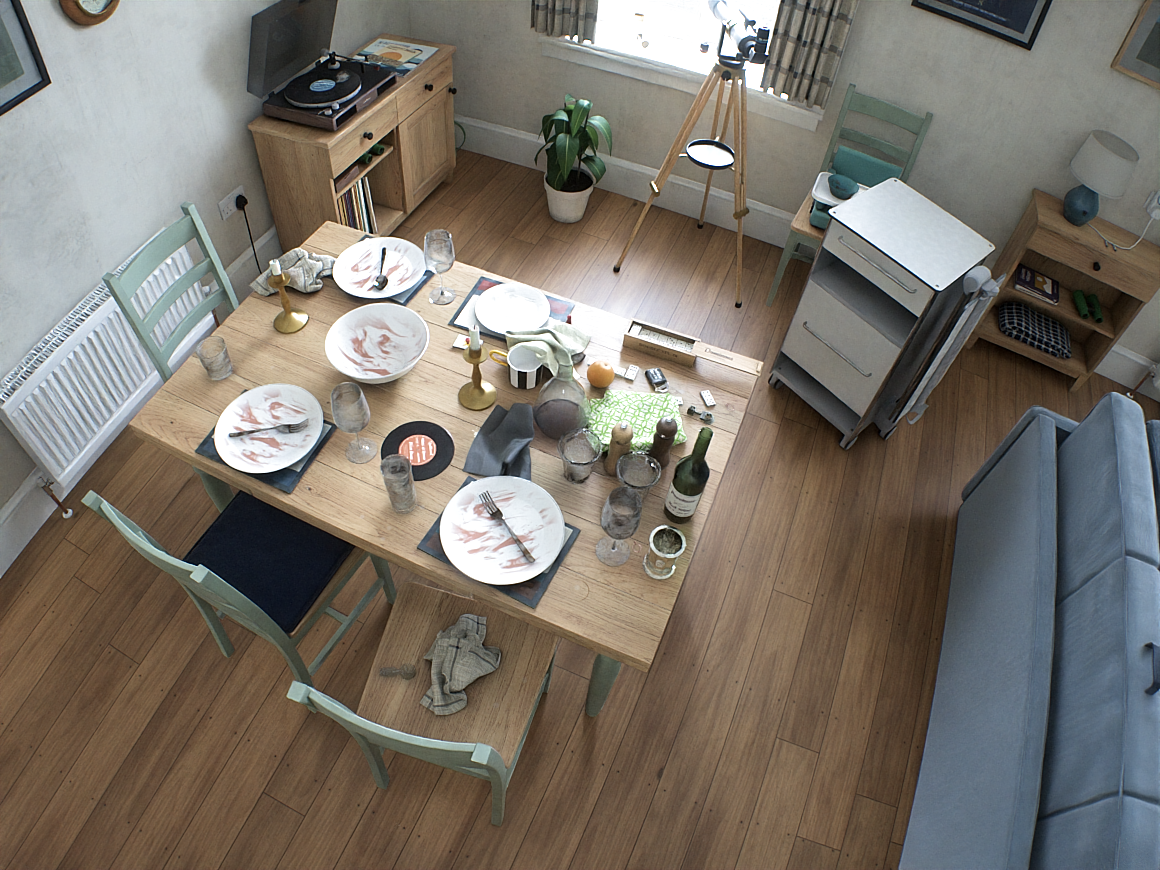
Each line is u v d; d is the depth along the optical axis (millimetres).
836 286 2448
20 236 1854
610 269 3309
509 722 1646
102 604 2158
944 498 2693
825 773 2050
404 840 1855
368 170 2909
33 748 1845
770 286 3337
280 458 1655
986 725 1704
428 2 3232
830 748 2098
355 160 2740
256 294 1990
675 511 1615
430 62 2942
